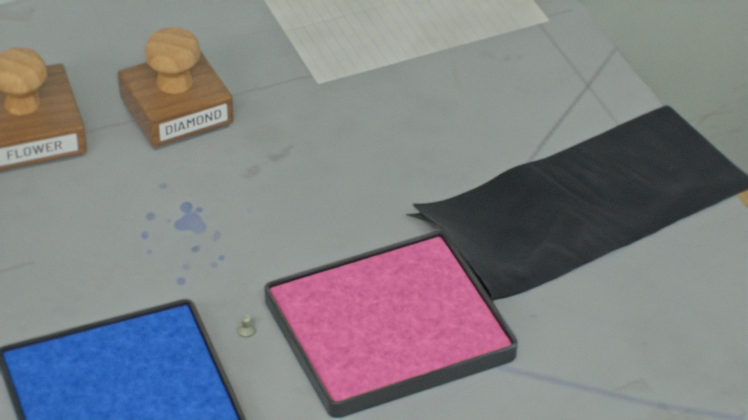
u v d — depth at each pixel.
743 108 2.016
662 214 1.420
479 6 1.587
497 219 1.423
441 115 1.500
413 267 1.375
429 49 1.551
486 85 1.523
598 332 1.354
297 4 1.587
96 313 1.364
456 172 1.459
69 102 1.463
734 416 1.305
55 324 1.357
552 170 1.457
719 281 1.387
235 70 1.534
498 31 1.566
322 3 1.588
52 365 1.314
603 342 1.348
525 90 1.520
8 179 1.452
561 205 1.432
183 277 1.387
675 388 1.321
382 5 1.587
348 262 1.378
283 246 1.408
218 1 1.590
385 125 1.493
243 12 1.581
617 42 1.889
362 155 1.471
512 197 1.437
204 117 1.469
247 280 1.385
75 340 1.329
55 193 1.442
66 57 1.543
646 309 1.369
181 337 1.331
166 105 1.461
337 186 1.449
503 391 1.319
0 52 1.547
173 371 1.311
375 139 1.482
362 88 1.520
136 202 1.437
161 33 1.457
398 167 1.462
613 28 1.875
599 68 1.537
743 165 2.071
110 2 1.588
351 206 1.435
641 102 1.511
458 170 1.460
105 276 1.387
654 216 1.419
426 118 1.498
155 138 1.461
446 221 1.412
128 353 1.321
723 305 1.371
